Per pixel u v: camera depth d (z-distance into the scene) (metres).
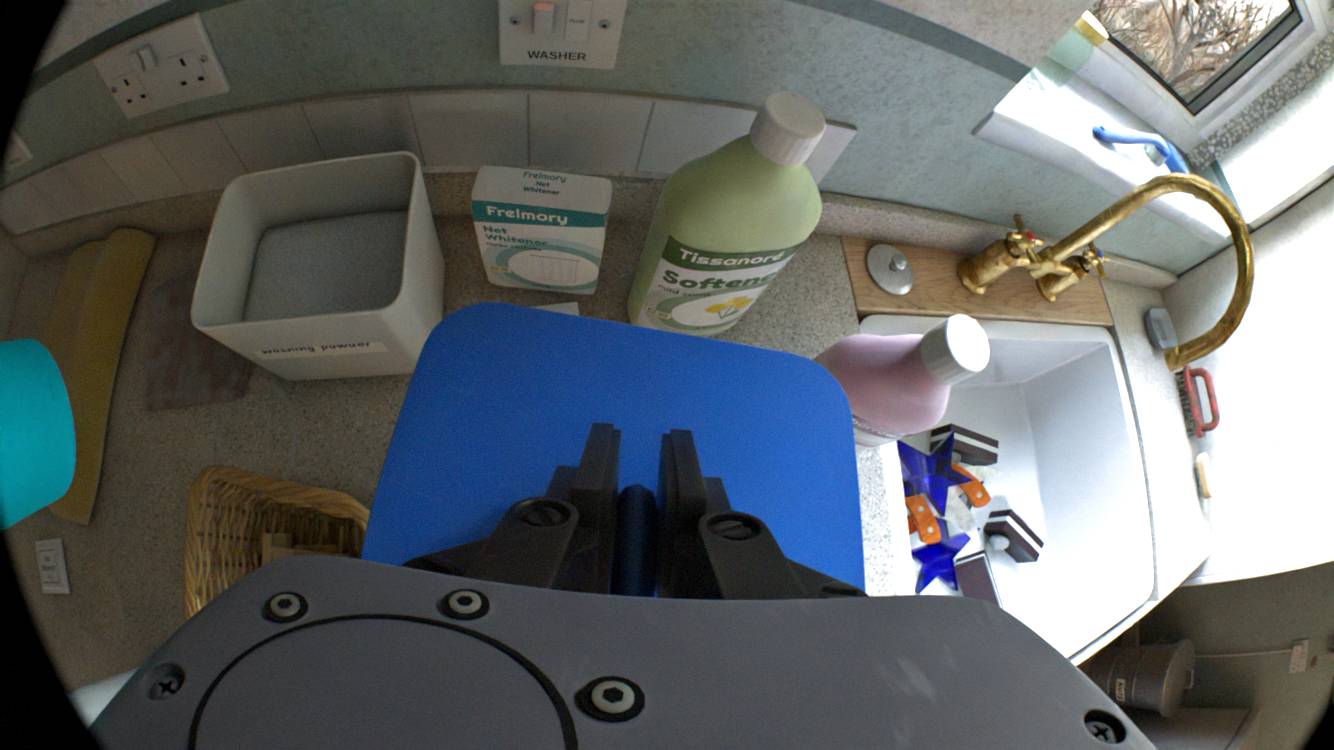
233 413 0.337
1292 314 0.495
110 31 0.130
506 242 0.382
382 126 0.344
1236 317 0.308
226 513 0.266
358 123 0.333
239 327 0.244
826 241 0.572
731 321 0.465
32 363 0.063
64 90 0.132
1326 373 0.410
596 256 0.406
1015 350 0.679
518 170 0.348
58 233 0.249
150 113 0.225
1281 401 0.519
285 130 0.311
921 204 0.551
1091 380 0.736
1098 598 0.596
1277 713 0.581
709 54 0.340
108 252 0.285
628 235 0.507
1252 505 0.559
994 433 0.845
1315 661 0.484
